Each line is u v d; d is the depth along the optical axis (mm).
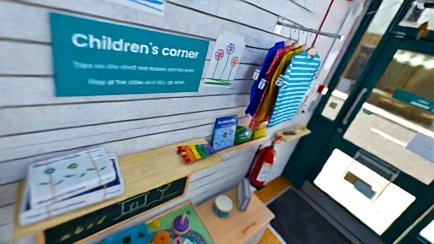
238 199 1627
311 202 2412
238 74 1112
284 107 1104
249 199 1506
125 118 797
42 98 591
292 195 2431
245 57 1080
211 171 1444
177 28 754
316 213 2267
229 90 1129
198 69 904
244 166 1778
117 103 746
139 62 717
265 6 991
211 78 991
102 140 780
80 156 700
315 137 2361
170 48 767
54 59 559
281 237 1879
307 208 2301
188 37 795
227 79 1070
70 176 619
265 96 1098
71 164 660
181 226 1210
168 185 1178
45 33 527
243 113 1341
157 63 763
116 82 699
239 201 1583
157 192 1144
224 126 1233
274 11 1051
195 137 1138
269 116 1148
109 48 634
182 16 744
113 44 636
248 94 1270
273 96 1046
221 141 1255
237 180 1830
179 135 1046
